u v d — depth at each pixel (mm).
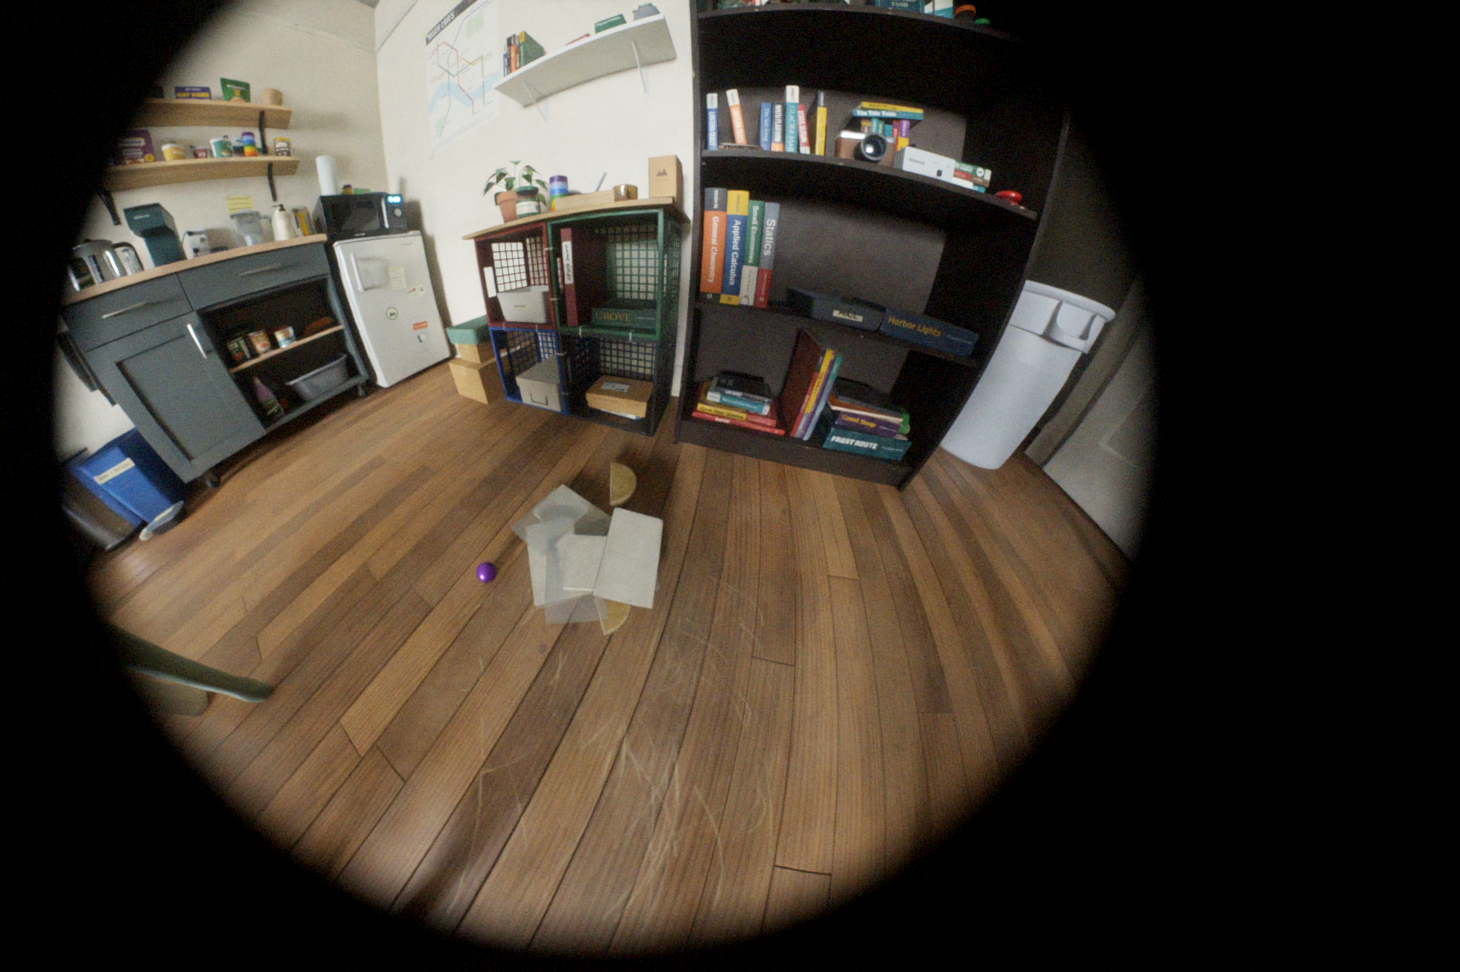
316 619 267
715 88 430
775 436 651
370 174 993
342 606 307
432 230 1175
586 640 335
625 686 269
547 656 309
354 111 718
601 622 344
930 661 171
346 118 704
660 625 353
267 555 335
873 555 377
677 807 122
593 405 926
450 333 935
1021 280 168
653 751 187
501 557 468
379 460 706
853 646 248
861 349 623
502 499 606
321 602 298
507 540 505
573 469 703
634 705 244
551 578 408
